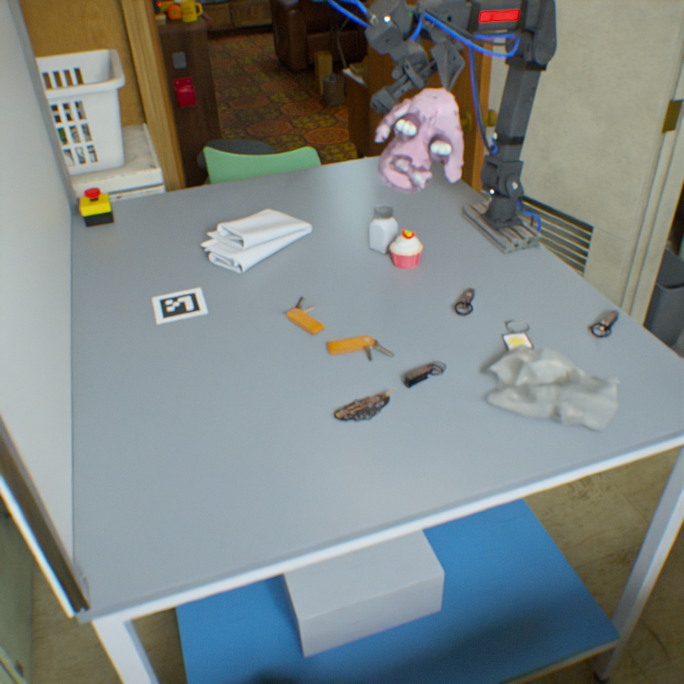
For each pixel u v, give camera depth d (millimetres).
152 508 899
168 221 1608
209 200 1695
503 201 1419
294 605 1337
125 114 2535
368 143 3233
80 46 2351
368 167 1827
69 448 978
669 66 1681
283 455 969
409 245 1355
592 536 1878
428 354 1146
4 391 708
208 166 2239
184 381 1114
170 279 1386
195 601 1515
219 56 6609
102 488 931
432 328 1207
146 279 1390
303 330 1219
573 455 944
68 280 1361
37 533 681
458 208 1599
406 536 1462
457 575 1542
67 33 2314
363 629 1411
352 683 1350
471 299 1263
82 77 2189
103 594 795
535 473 921
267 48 6795
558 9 1899
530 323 1207
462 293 1297
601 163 1969
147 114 2460
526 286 1308
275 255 1449
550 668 1380
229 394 1083
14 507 651
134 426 1030
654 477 2041
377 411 1036
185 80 3620
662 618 1668
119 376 1132
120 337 1225
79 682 1597
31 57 1453
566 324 1200
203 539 854
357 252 1445
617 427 985
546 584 1513
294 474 938
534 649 1390
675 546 1838
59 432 935
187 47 3529
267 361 1149
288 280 1362
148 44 2326
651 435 969
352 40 5815
